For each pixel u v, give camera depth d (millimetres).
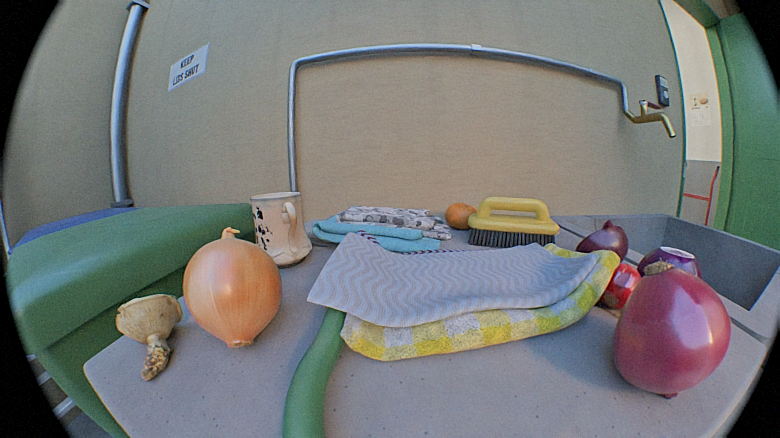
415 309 145
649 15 285
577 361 96
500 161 477
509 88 437
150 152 543
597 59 382
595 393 69
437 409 86
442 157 486
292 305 180
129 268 129
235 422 63
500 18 394
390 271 201
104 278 94
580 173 462
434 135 477
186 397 64
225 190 545
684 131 366
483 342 121
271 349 123
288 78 466
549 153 461
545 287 156
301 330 148
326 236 318
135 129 528
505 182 486
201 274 100
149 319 81
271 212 235
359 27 428
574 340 115
